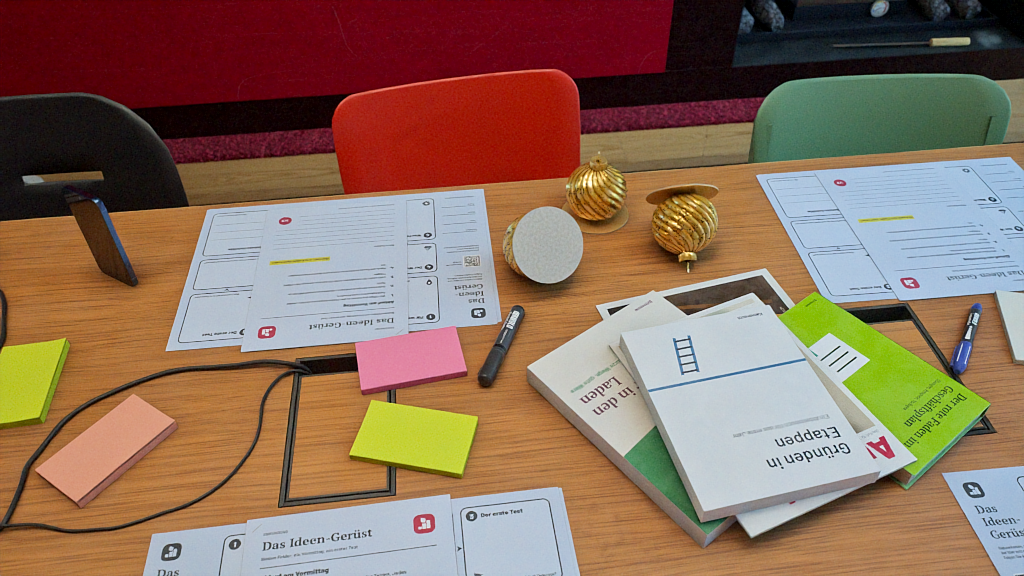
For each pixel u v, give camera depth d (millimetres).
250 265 1123
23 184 1376
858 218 1179
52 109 1328
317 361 992
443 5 2043
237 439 902
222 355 998
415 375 955
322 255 1135
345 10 2023
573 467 868
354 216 1201
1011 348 980
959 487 841
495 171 1439
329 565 786
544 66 2189
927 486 844
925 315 1031
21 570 789
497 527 815
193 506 839
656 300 1018
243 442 899
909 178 1252
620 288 1078
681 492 813
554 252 1041
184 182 2430
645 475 828
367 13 2035
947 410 883
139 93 2111
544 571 779
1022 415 911
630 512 826
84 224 1050
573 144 1416
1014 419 907
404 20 2058
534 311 1048
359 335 1017
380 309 1052
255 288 1086
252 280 1099
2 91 2066
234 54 2068
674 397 870
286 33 2046
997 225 1164
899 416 878
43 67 2036
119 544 808
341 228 1180
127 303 1071
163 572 784
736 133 2534
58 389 961
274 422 919
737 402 864
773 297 1058
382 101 1320
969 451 876
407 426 900
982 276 1082
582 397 904
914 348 989
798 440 826
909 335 1005
